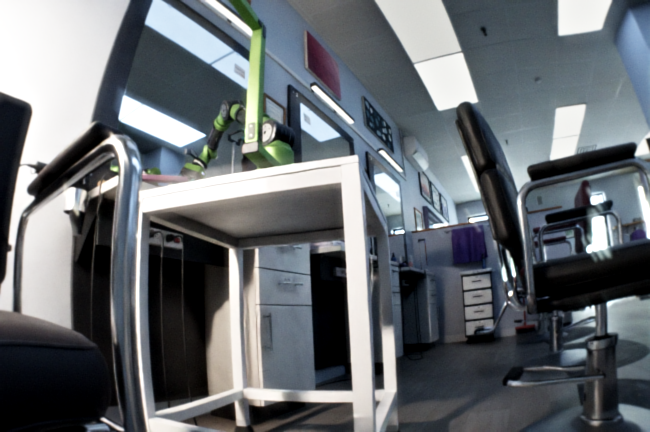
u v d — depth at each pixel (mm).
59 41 1083
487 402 1428
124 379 258
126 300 276
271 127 1062
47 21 1027
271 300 1589
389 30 3347
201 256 1477
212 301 1639
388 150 4710
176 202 819
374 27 3308
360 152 3818
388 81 4234
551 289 715
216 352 1578
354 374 640
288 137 1089
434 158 6531
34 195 475
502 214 819
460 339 4472
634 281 583
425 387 1998
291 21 2930
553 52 3356
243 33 2259
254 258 1564
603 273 633
